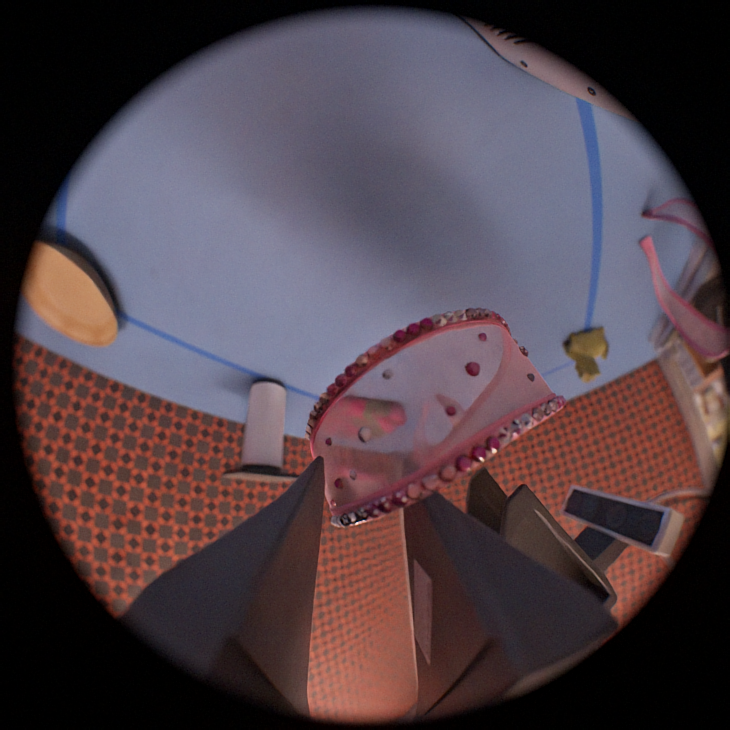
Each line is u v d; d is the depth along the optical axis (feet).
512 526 0.242
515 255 0.557
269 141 0.292
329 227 0.474
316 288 0.623
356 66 0.196
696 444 0.827
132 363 0.780
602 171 0.301
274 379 1.002
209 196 0.352
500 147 0.317
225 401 1.183
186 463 1.080
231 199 0.373
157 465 0.932
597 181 0.327
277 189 0.379
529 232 0.490
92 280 0.340
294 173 0.357
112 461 0.727
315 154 0.331
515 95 0.216
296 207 0.421
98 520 0.535
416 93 0.241
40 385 0.472
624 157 0.246
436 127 0.296
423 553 0.170
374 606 1.553
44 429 0.446
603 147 0.249
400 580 1.954
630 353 1.183
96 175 0.196
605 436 1.538
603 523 0.286
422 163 0.361
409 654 1.439
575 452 1.686
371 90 0.236
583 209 0.404
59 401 0.557
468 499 0.390
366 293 0.658
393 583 1.864
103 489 0.628
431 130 0.302
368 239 0.511
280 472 0.783
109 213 0.282
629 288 0.637
